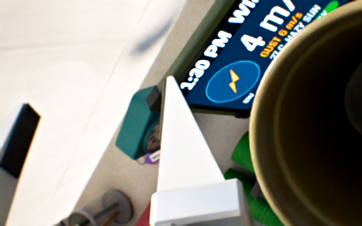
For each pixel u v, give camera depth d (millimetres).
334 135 451
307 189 374
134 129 513
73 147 818
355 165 438
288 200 349
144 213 610
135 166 699
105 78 709
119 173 724
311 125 414
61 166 841
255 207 548
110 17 583
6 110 548
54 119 673
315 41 309
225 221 100
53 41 521
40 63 534
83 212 655
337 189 398
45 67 549
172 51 584
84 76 648
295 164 377
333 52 361
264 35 400
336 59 388
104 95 756
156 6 665
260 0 351
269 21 384
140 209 729
